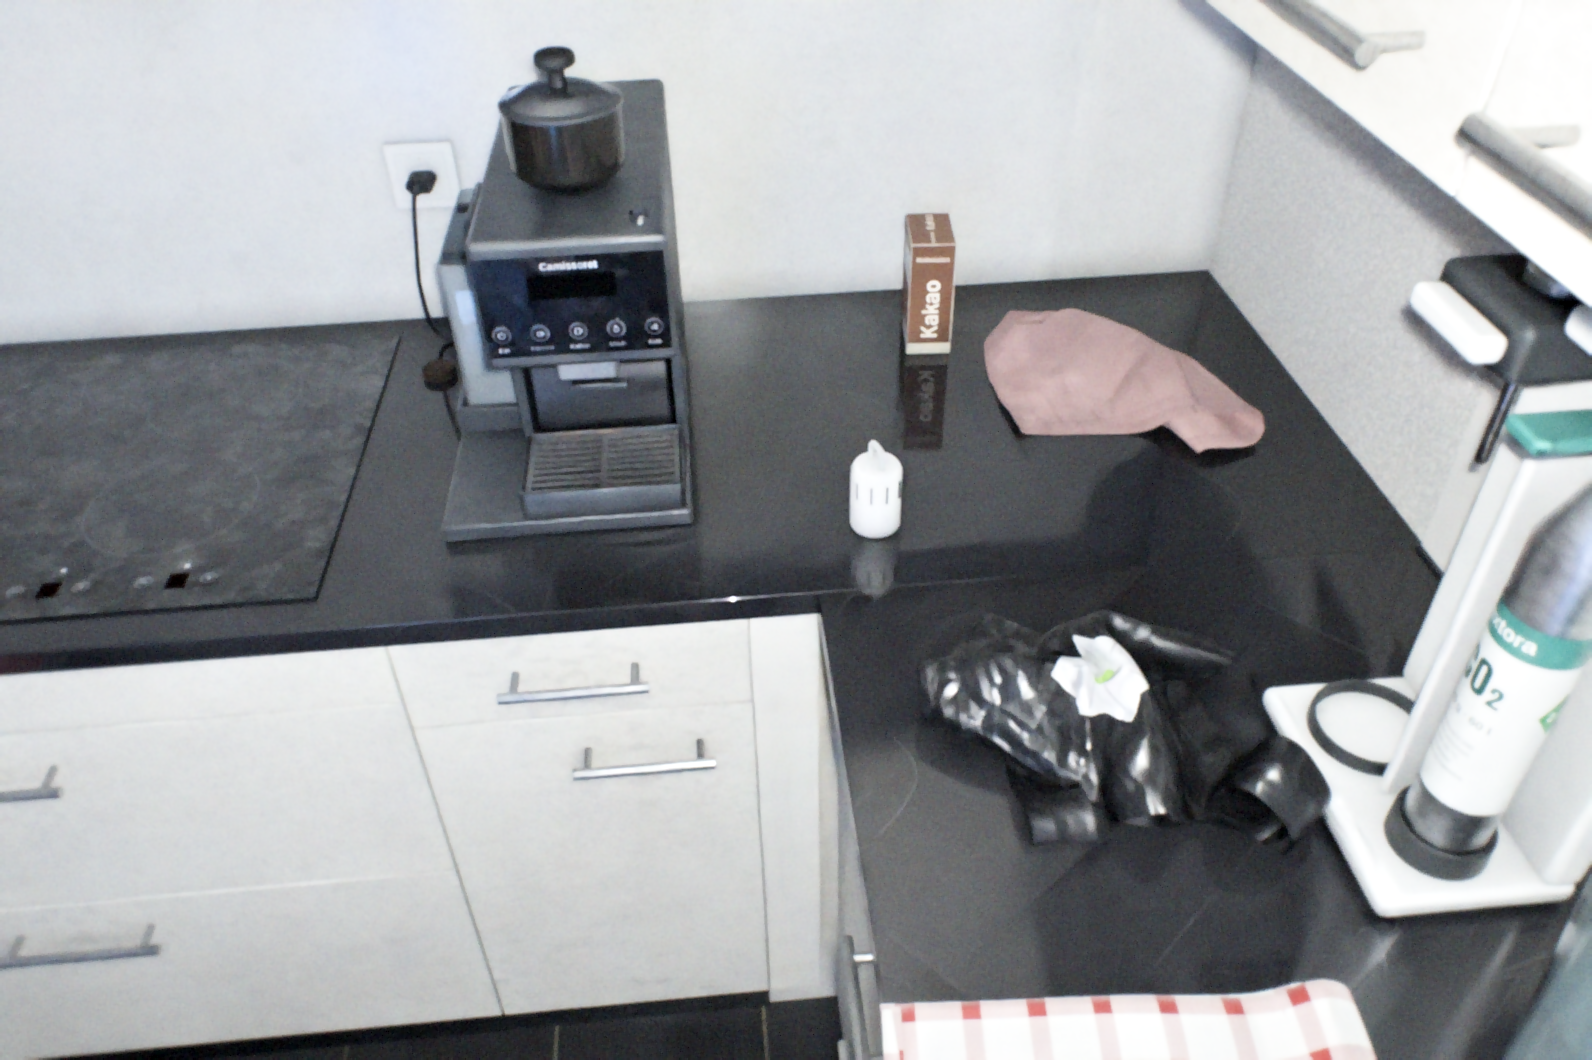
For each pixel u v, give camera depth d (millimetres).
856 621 1152
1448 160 567
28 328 1594
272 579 1211
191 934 1471
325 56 1415
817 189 1571
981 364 1511
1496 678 783
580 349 1128
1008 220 1623
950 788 994
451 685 1248
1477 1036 820
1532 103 508
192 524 1284
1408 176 1209
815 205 1585
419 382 1506
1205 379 1420
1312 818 920
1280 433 1381
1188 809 953
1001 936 886
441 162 1496
